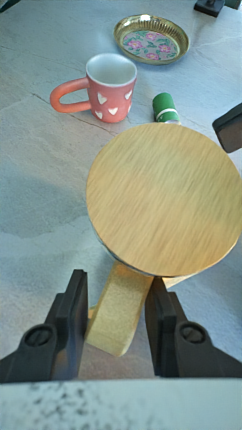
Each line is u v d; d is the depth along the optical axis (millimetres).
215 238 93
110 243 90
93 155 319
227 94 410
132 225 93
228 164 104
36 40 420
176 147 105
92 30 453
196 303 248
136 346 224
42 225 267
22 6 462
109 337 96
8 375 64
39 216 272
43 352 71
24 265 246
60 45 421
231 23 522
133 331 97
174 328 86
